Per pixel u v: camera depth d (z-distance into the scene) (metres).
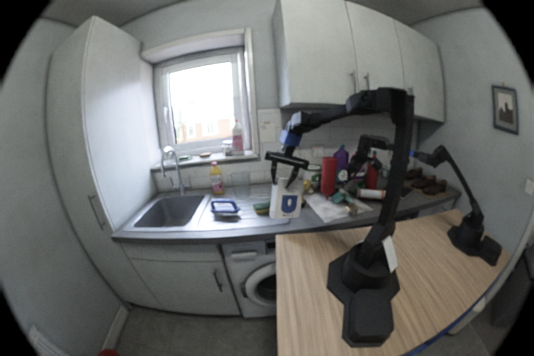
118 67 0.620
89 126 0.504
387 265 0.308
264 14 0.806
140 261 0.747
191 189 1.209
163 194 1.142
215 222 0.780
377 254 0.309
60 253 0.474
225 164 1.181
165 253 0.732
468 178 0.688
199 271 0.788
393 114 0.214
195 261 0.760
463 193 0.745
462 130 0.682
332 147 1.196
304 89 0.749
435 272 0.301
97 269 0.780
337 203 0.864
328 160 0.791
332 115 0.354
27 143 0.248
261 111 1.068
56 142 0.443
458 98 0.631
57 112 0.387
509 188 0.282
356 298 0.275
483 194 0.540
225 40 0.917
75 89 0.382
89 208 0.606
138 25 0.688
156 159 1.204
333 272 0.403
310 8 0.570
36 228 0.316
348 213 0.737
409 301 0.260
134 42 0.684
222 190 1.091
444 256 0.337
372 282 0.294
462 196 0.756
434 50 0.616
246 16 0.803
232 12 0.779
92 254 0.721
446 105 0.779
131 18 0.617
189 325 0.964
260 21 0.828
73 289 0.480
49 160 0.457
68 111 0.410
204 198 1.035
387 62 0.693
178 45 0.835
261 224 0.734
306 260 0.470
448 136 0.843
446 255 0.336
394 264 0.297
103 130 0.612
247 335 0.924
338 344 0.223
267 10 0.792
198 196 1.104
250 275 0.847
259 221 0.772
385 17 0.561
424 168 1.183
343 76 0.730
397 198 0.271
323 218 0.743
